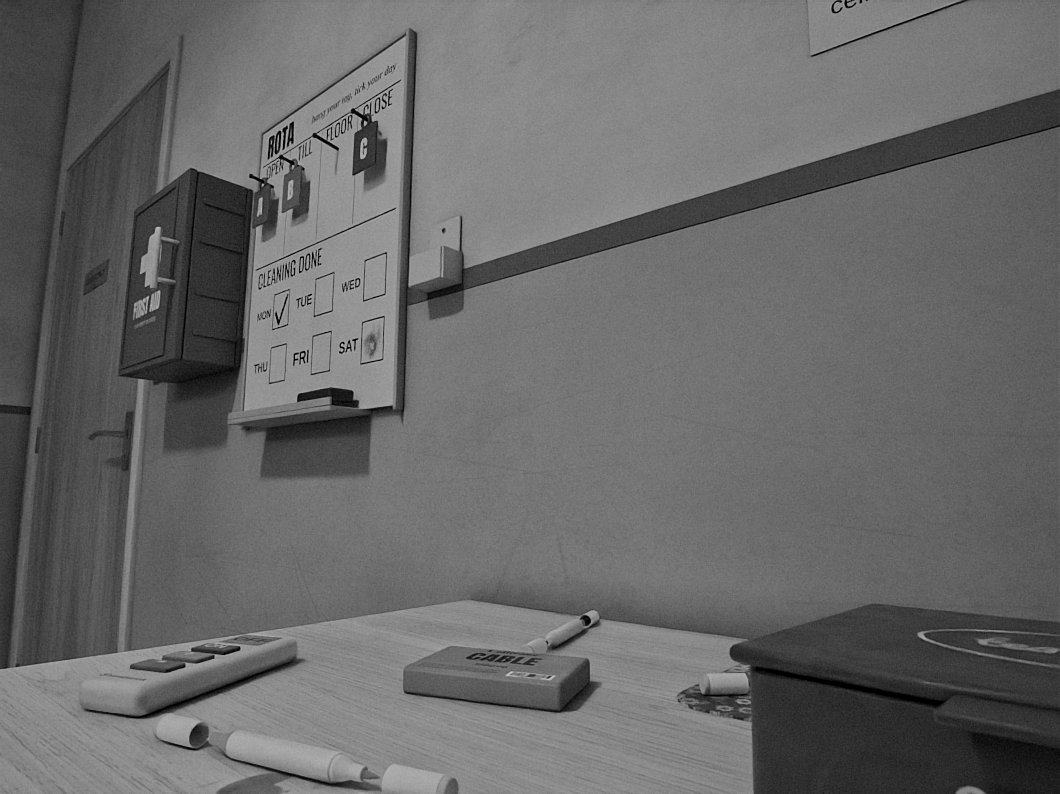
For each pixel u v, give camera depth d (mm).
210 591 1308
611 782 300
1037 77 508
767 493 614
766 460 618
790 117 639
